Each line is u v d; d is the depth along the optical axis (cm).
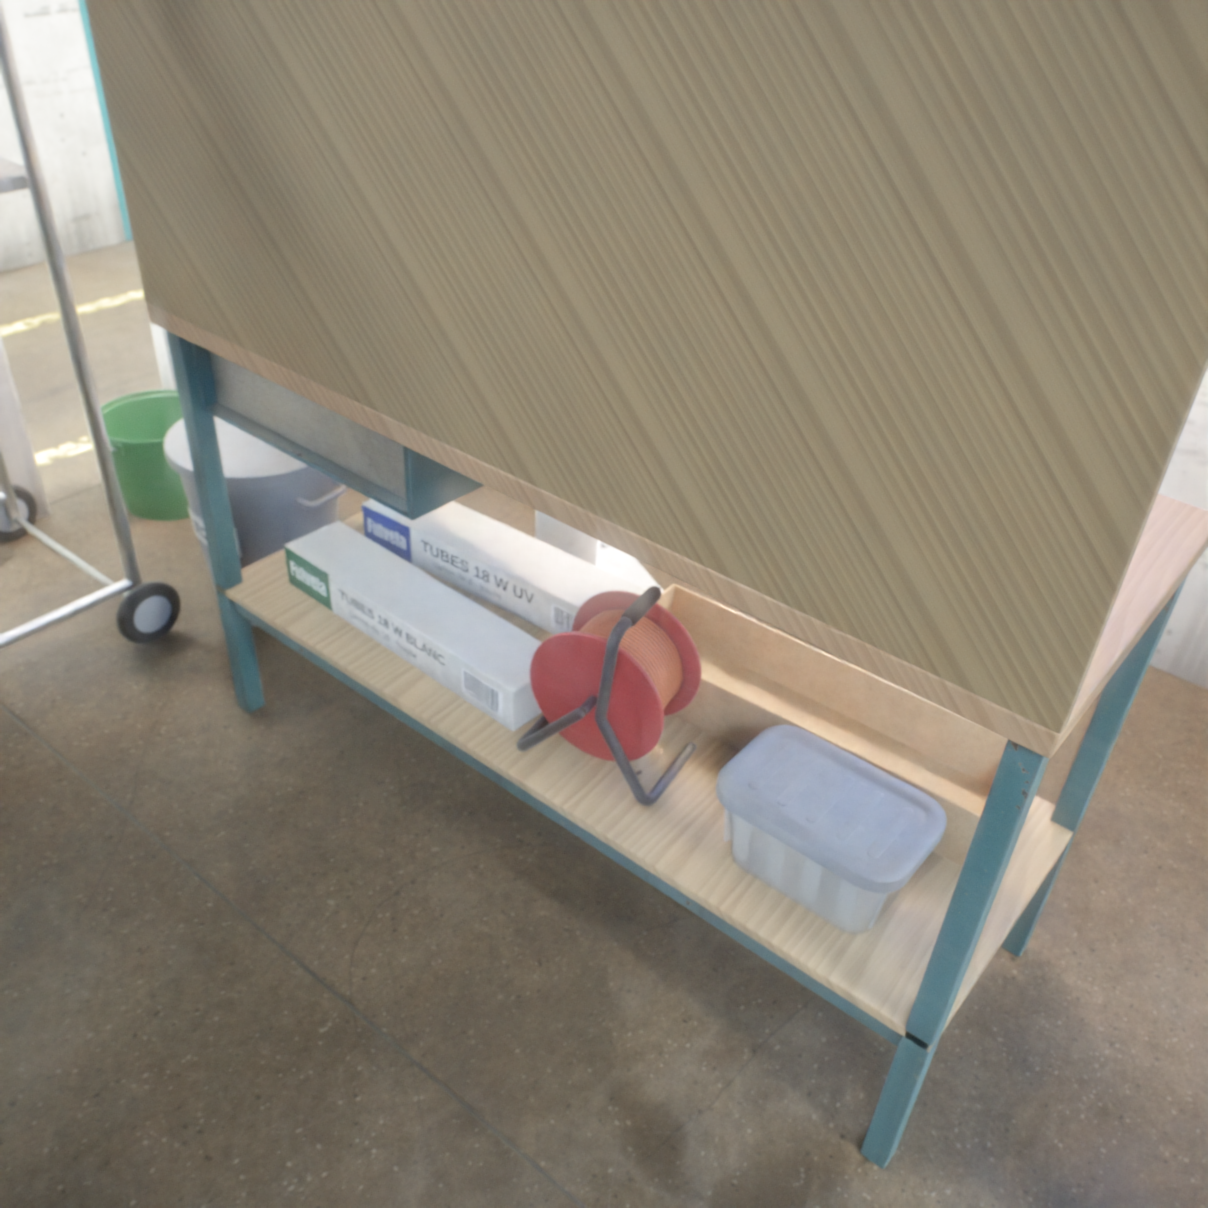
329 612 213.3
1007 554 105.0
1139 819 225.7
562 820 179.5
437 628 196.3
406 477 167.0
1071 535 100.2
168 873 201.2
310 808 215.8
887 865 149.3
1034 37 84.5
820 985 156.2
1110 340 90.7
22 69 405.1
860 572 116.7
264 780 221.0
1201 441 237.6
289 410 182.7
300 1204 156.0
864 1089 174.7
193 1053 173.4
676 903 202.1
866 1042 181.4
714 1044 179.6
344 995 183.1
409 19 122.4
